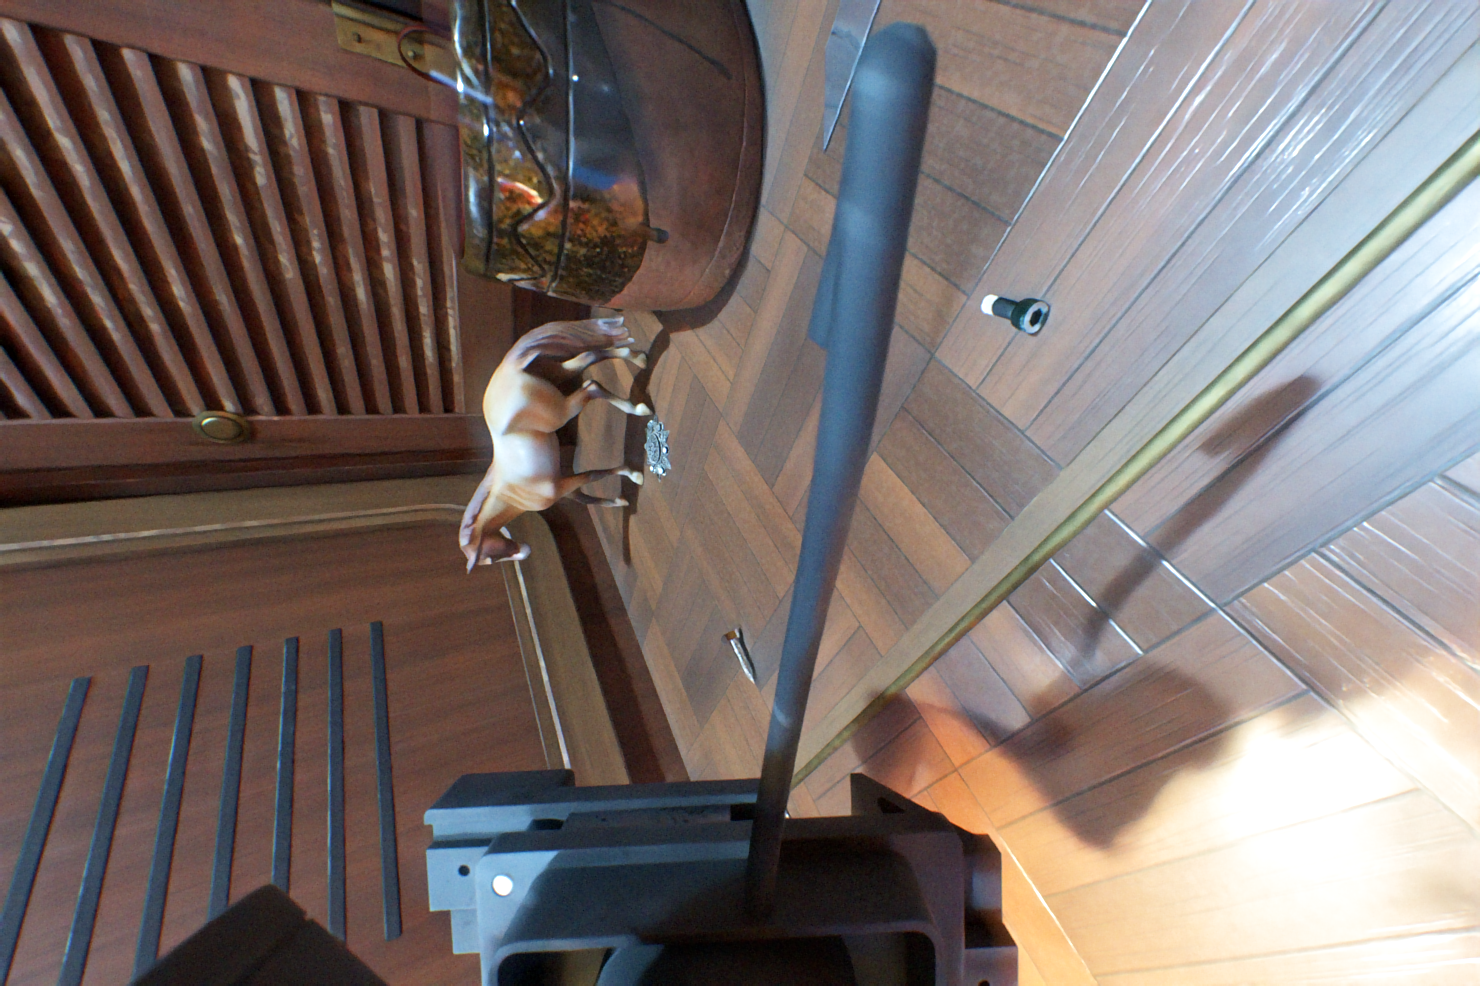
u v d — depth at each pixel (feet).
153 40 0.975
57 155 1.036
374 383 1.616
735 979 0.286
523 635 1.670
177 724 1.265
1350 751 0.388
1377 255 0.348
